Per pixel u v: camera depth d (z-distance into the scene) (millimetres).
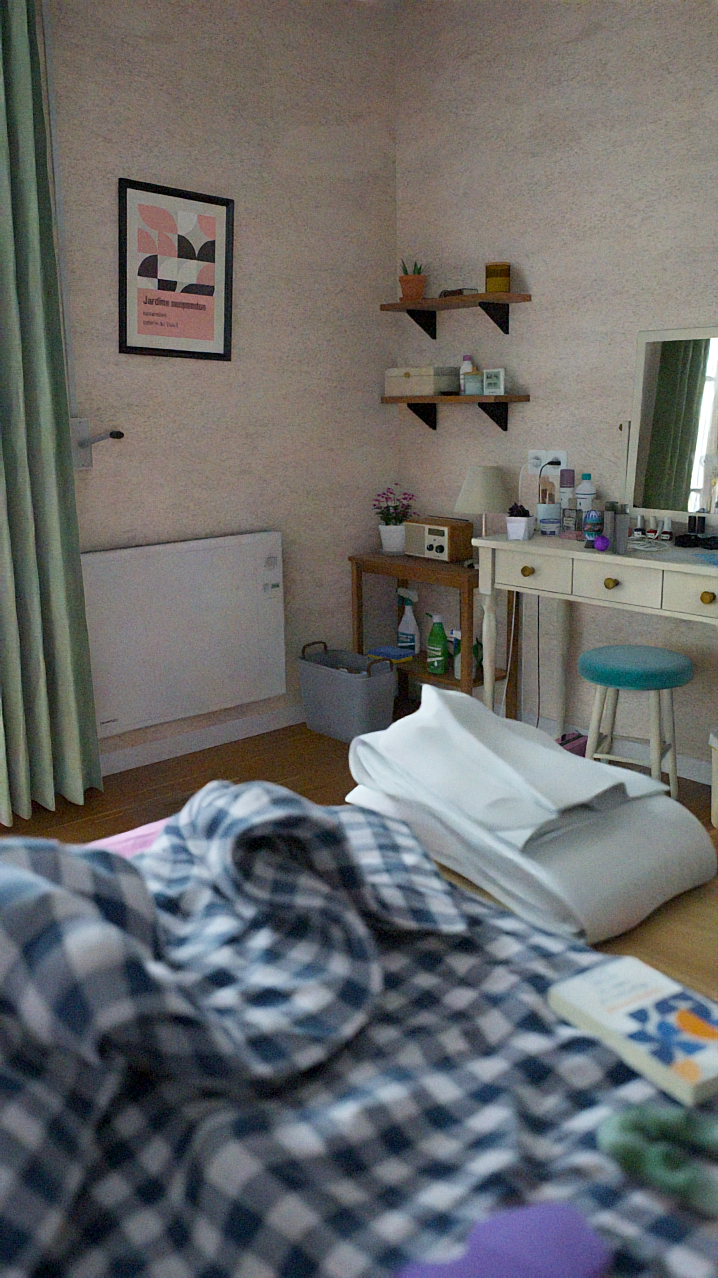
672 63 2844
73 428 2998
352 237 3614
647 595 2697
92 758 3033
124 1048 880
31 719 2881
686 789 3099
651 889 1382
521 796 1427
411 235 3691
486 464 3605
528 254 3322
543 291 3302
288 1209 727
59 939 780
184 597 3286
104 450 3119
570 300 3231
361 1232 731
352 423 3752
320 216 3508
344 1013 932
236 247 3309
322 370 3621
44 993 763
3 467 2609
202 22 3100
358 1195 765
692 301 2922
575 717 3491
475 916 1191
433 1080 878
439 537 3583
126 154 3010
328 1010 932
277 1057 862
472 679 3459
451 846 1514
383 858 1225
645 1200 764
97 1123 846
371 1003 944
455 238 3540
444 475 3765
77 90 2881
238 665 3472
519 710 3675
